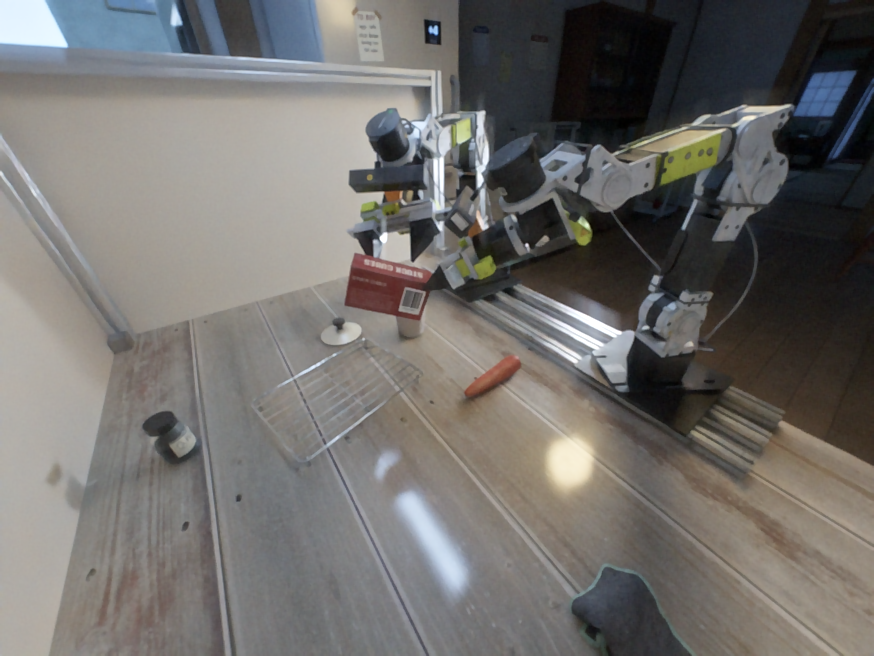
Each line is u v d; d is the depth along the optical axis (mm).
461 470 536
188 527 467
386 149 524
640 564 423
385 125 508
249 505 492
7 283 534
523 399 666
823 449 561
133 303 848
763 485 509
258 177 891
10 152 626
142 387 708
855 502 486
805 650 354
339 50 1289
